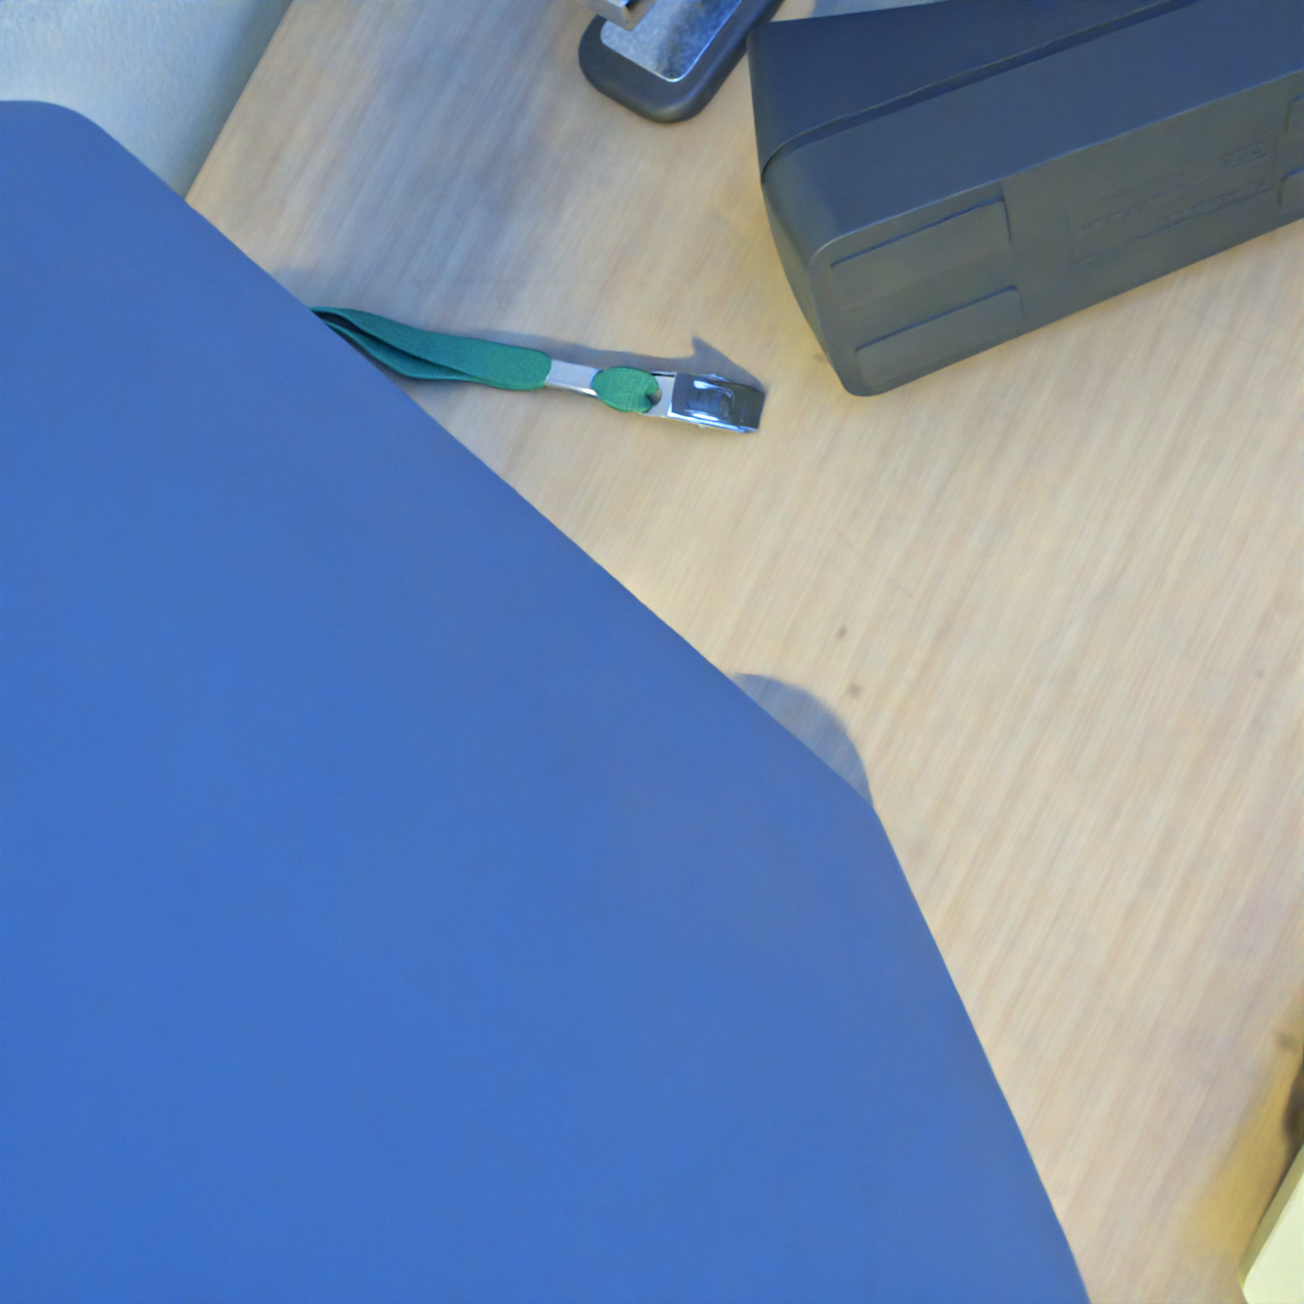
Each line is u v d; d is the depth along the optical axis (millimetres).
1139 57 331
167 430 62
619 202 420
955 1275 64
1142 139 329
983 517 380
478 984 54
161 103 452
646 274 414
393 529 72
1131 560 369
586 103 428
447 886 56
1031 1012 356
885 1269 61
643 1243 53
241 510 62
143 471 59
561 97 430
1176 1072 345
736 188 412
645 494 402
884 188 333
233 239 449
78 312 64
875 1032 72
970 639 375
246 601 58
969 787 369
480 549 78
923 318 363
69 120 78
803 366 398
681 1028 61
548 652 75
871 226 332
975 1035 82
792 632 386
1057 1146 349
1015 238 347
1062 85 332
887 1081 70
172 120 459
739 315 405
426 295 429
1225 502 366
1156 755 359
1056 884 360
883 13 354
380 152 442
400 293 431
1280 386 368
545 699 71
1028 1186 73
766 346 402
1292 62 324
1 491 52
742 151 414
